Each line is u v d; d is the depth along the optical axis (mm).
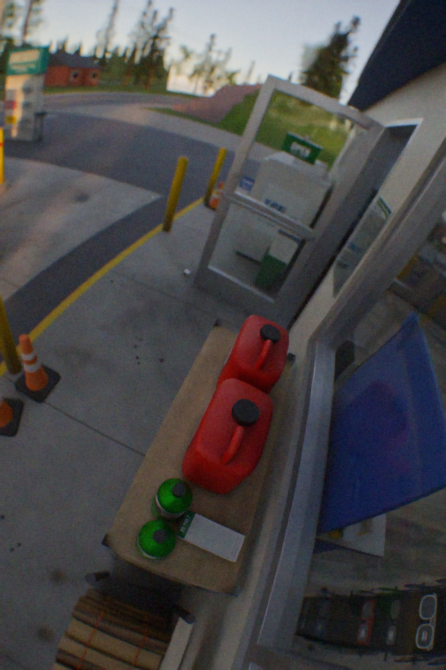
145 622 949
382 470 673
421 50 628
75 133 5669
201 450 730
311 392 1091
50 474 1524
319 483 874
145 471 859
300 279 2552
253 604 651
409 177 796
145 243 3156
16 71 3286
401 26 519
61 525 1386
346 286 1110
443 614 431
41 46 2874
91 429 1779
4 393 1675
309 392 1109
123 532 733
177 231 3533
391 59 920
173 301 2711
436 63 663
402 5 388
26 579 1137
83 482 1574
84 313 2292
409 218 789
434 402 585
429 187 686
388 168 1675
